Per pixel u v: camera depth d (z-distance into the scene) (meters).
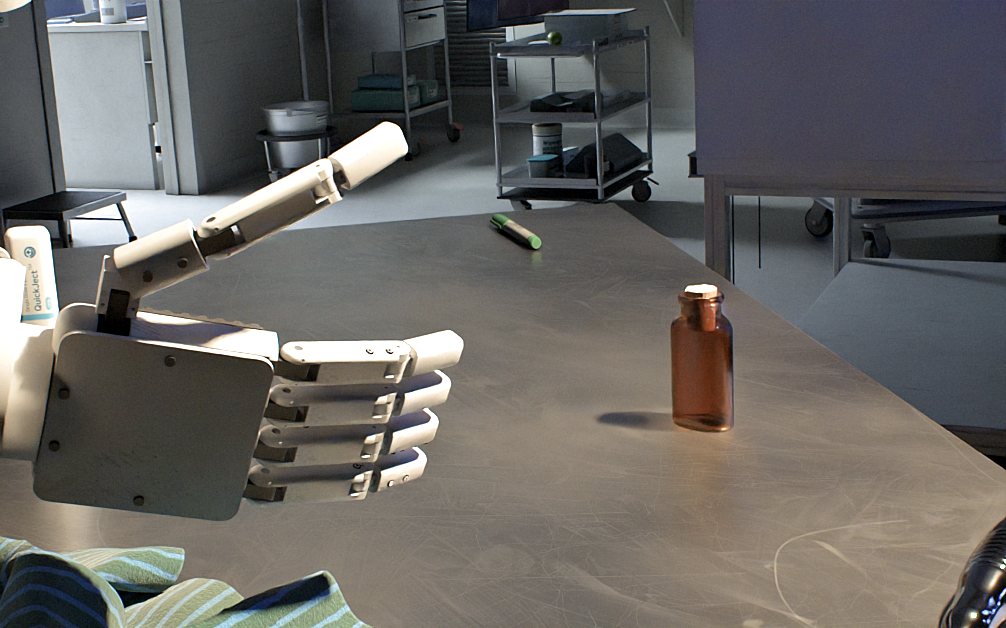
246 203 0.601
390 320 1.271
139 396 0.613
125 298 0.602
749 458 0.922
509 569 0.786
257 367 0.616
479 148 7.977
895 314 3.639
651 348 1.155
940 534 0.801
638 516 0.844
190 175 7.042
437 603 0.752
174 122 7.004
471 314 1.276
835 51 2.779
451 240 1.560
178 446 0.628
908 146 2.773
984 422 2.889
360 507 0.877
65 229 5.676
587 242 1.519
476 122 8.770
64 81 7.289
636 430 0.980
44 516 0.888
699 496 0.868
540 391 1.067
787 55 2.812
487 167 7.394
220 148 7.213
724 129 2.889
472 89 8.729
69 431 0.615
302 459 0.657
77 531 0.864
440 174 7.270
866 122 2.790
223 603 0.743
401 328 1.245
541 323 1.238
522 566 0.789
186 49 6.903
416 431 0.689
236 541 0.839
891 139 2.781
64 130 7.358
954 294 3.787
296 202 0.603
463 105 8.778
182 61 6.909
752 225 5.822
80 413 0.612
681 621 0.720
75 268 1.522
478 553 0.807
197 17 6.988
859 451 0.924
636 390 1.059
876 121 2.783
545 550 0.807
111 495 0.633
